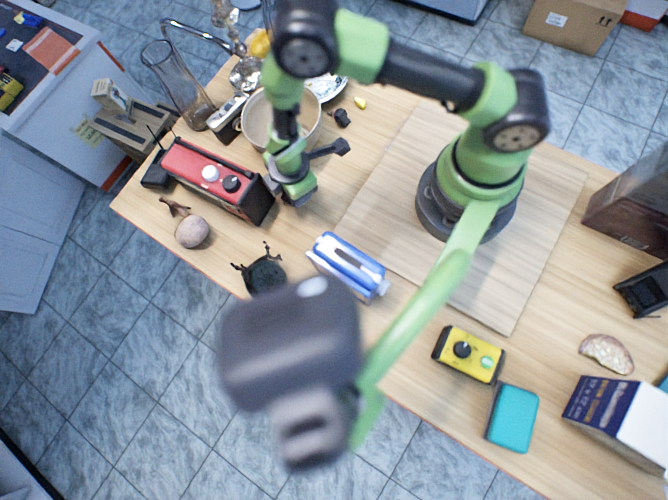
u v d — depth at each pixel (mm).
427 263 642
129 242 1801
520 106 367
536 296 611
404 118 757
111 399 1561
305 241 699
